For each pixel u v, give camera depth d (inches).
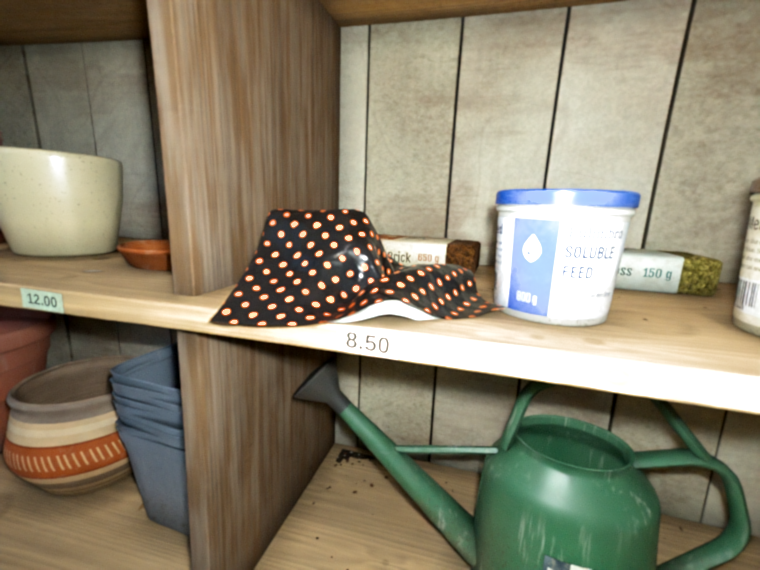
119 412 21.38
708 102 20.98
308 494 25.81
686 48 20.81
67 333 37.15
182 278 14.24
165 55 12.65
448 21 23.40
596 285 12.11
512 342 10.74
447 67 23.89
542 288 12.34
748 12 19.93
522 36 22.70
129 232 32.88
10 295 15.11
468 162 24.79
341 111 26.20
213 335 15.51
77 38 29.36
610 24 21.47
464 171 24.96
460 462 29.13
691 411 24.16
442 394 28.43
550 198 11.58
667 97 21.44
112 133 31.34
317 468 28.11
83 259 21.14
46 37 29.62
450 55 23.72
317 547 21.97
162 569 20.50
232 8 14.96
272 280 13.62
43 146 33.48
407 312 12.22
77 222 21.40
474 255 19.97
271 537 22.17
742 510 16.72
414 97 24.73
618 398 25.11
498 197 13.40
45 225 20.69
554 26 22.21
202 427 15.46
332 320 11.57
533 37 22.57
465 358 10.87
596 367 10.00
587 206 11.40
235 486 18.11
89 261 20.61
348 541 22.42
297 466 24.66
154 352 23.97
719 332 12.56
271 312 12.20
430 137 24.95
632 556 15.80
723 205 21.68
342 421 31.08
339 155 26.83
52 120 32.69
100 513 23.91
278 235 14.85
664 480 25.39
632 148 22.30
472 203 25.21
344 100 26.00
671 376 9.59
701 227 22.14
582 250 11.74
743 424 23.72
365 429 19.90
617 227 11.78
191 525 16.63
